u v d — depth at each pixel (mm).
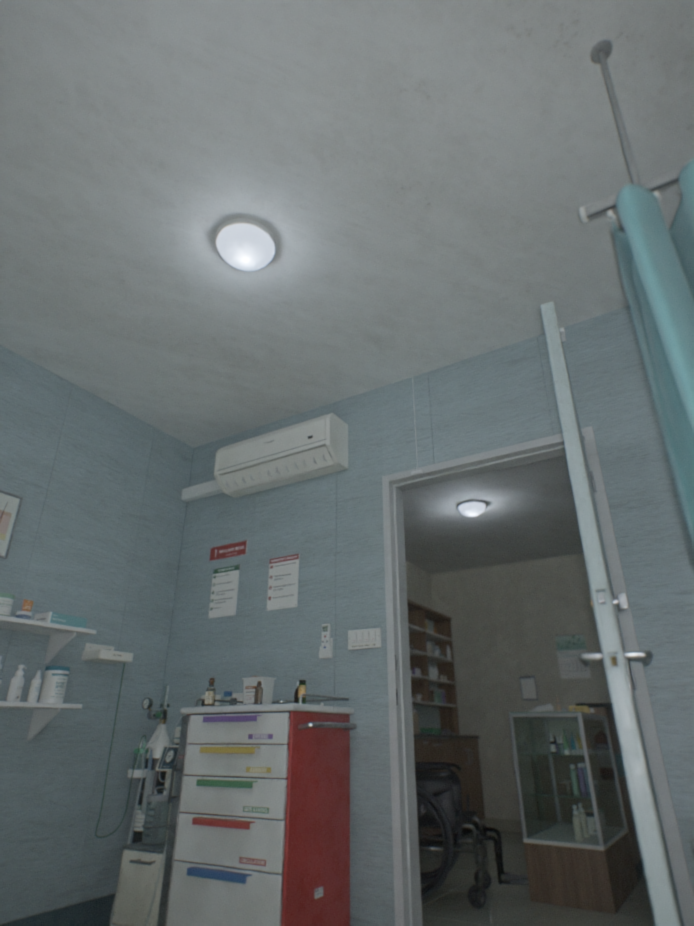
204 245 2416
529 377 2890
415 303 2733
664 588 2250
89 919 2793
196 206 2241
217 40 1719
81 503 3231
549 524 5577
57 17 1674
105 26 1691
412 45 1729
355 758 2651
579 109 1903
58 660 2928
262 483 3504
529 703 6176
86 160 2071
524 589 6631
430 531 5779
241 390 3422
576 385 2743
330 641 2927
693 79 1826
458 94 1856
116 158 2062
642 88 1847
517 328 2901
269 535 3422
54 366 3209
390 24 1680
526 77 1812
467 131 1966
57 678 2753
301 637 3042
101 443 3434
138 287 2643
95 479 3343
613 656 1364
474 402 3007
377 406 3344
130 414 3672
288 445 3328
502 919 3038
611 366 2687
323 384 3361
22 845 2618
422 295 2683
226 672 3219
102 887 2883
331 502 3265
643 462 2458
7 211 2274
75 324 2883
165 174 2117
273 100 1873
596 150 2033
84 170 2107
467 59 1764
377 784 2556
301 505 3375
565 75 1808
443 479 3075
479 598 6868
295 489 3446
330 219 2293
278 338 2974
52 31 1706
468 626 6816
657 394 1365
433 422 3097
